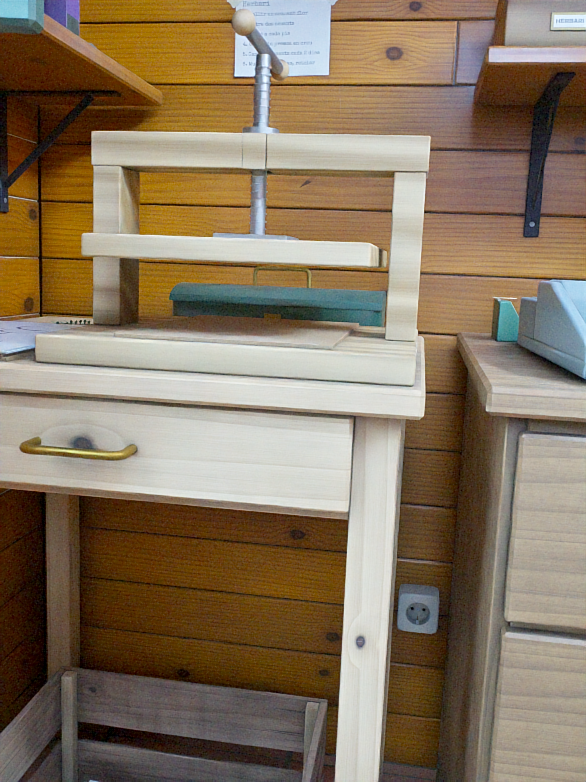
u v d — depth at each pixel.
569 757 0.679
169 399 0.705
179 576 1.364
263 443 0.707
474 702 0.774
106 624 1.402
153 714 1.190
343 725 0.753
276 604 1.342
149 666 1.401
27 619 1.355
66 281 1.316
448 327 1.224
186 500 0.749
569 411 0.629
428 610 1.276
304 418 0.697
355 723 0.750
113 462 0.734
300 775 1.165
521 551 0.658
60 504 1.303
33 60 0.962
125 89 1.109
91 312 1.317
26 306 1.281
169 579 1.368
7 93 1.149
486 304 1.209
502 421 0.695
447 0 1.152
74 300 1.318
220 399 0.697
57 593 1.329
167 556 1.362
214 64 1.221
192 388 0.700
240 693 1.160
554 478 0.644
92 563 1.388
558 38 0.928
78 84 1.088
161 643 1.390
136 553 1.371
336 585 1.319
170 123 1.246
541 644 0.668
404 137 0.780
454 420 1.244
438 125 1.181
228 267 1.267
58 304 1.324
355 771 0.758
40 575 1.398
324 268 1.243
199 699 1.173
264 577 1.338
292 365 0.702
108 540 1.376
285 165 0.804
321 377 0.699
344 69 1.190
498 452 0.710
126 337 0.736
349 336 0.844
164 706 1.185
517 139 1.165
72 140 1.277
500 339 1.057
